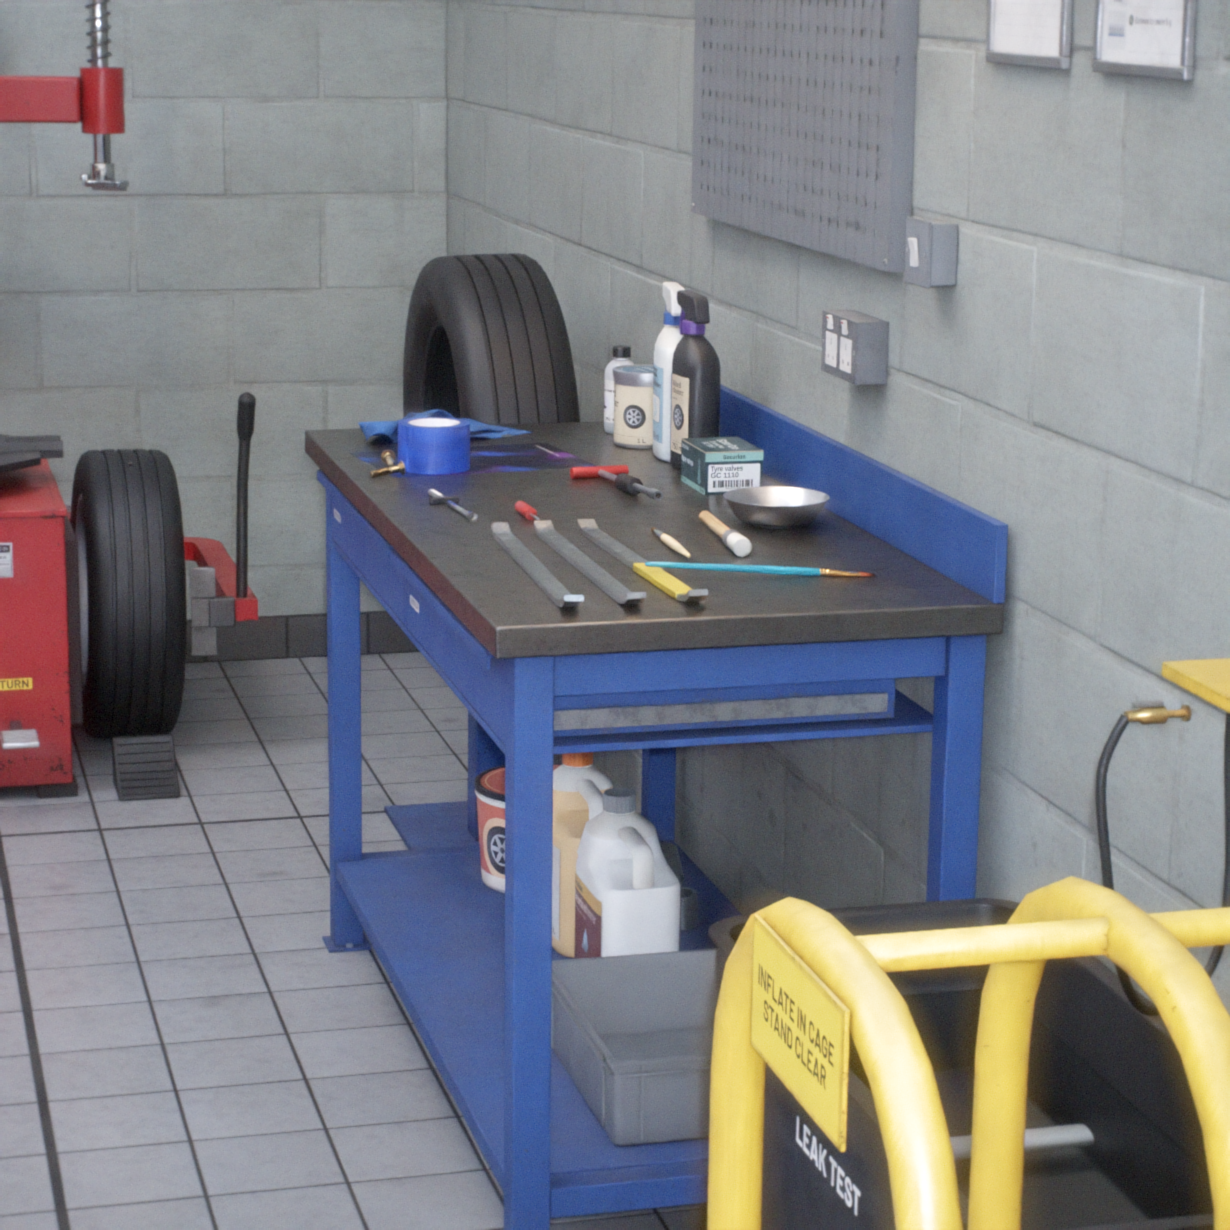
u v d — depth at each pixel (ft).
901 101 12.431
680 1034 13.483
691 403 14.387
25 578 18.639
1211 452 9.850
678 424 14.498
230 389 22.346
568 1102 12.694
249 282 22.196
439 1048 13.307
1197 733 10.054
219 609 19.635
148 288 22.008
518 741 11.321
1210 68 9.744
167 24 21.612
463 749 20.331
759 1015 6.739
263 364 22.367
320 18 21.898
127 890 17.174
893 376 12.888
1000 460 11.699
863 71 12.779
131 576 19.443
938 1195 5.888
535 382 16.585
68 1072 14.342
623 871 13.796
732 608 11.468
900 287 12.738
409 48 22.116
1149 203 10.242
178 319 22.120
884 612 11.494
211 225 22.025
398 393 22.692
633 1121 12.202
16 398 21.938
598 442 15.420
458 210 22.038
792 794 14.583
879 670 11.688
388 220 22.369
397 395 22.693
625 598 11.398
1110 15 10.438
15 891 17.115
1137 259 10.362
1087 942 6.577
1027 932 6.548
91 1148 13.431
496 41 20.477
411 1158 13.362
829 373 13.250
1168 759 10.297
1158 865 10.419
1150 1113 10.194
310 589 22.862
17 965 15.863
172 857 17.801
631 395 15.172
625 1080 12.150
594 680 11.381
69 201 21.719
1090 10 10.650
